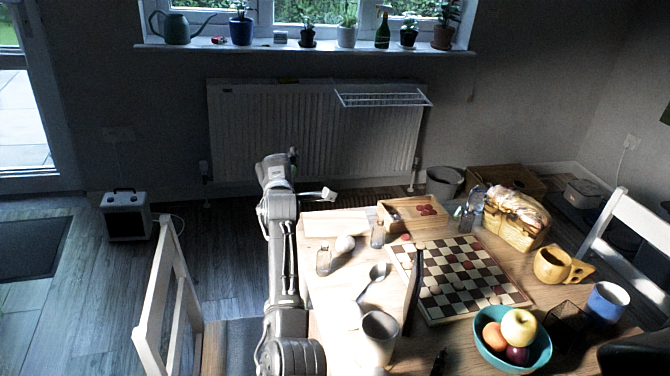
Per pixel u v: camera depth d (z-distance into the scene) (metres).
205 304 2.006
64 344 1.767
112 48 2.114
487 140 3.055
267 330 0.716
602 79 3.046
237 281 2.142
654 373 0.292
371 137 2.619
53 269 2.086
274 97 2.323
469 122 2.930
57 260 2.136
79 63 2.109
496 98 2.886
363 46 2.489
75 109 2.214
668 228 1.358
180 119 2.387
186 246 2.311
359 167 2.713
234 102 2.282
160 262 1.019
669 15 2.632
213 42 2.249
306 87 2.342
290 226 0.805
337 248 1.247
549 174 3.376
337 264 1.226
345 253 1.268
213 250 2.306
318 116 2.451
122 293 2.011
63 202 2.512
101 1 2.000
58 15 1.984
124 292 2.017
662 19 2.674
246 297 2.064
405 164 2.804
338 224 1.352
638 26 2.826
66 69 2.108
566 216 2.895
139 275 2.111
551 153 3.291
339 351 0.991
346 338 0.978
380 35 2.441
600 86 3.075
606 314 1.082
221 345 1.311
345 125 2.528
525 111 3.010
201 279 2.131
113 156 2.395
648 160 2.822
